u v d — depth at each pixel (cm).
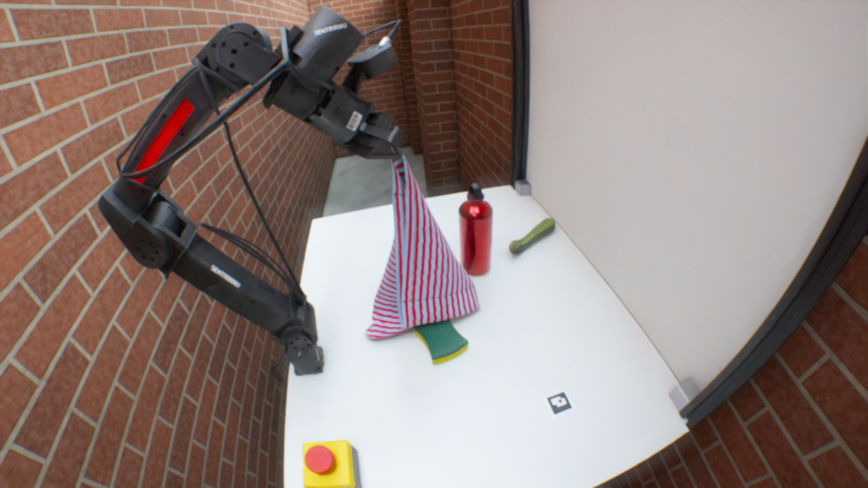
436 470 36.9
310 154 258.3
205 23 85.6
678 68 31.7
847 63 9.0
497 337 55.3
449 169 241.8
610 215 58.0
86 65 34.1
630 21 37.0
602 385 44.2
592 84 53.1
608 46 44.7
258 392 103.1
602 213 60.7
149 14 52.0
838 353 15.7
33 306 23.2
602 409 40.8
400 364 52.4
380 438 41.4
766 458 23.5
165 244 28.8
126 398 40.5
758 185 23.9
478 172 190.6
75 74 31.6
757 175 23.8
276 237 159.0
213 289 35.7
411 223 47.8
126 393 41.1
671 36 30.5
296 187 207.9
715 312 33.3
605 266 62.5
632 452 33.7
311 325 45.6
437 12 171.7
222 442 69.6
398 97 358.3
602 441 36.5
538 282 65.3
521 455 37.4
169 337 62.5
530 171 91.8
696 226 36.1
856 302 14.0
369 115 35.6
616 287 59.3
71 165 34.4
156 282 61.9
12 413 14.3
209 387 73.9
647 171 44.9
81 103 35.1
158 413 48.9
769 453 23.3
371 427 43.0
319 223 91.7
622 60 42.7
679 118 34.8
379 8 290.6
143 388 47.0
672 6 27.7
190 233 33.4
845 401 13.4
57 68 26.4
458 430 41.9
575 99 60.4
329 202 295.3
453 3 159.6
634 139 46.2
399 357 53.6
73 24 27.2
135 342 49.1
